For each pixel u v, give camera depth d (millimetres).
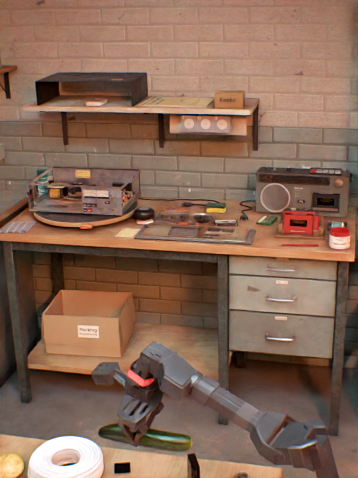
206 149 3483
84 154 3629
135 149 3561
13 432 3263
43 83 3329
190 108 3130
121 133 3550
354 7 3127
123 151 3578
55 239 3117
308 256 2894
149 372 1427
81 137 3606
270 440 1306
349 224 3160
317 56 3227
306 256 2895
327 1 3143
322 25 3179
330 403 3129
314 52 3224
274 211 3305
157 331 3710
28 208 3479
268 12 3209
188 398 3489
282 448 1271
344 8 3136
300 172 3256
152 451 3114
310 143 3368
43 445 1743
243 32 3263
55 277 3797
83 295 3706
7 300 3610
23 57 3528
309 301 3014
